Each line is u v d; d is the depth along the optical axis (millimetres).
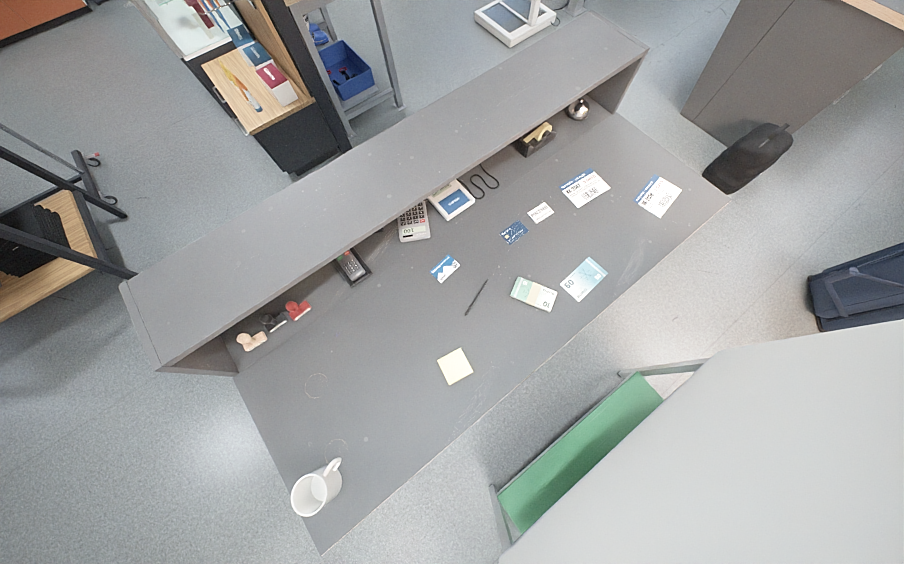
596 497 780
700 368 1021
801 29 1613
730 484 539
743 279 1860
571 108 1167
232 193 2157
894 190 2052
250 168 2230
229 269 737
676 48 2569
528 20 2567
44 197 2043
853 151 2168
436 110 899
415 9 2821
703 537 488
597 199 1062
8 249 1533
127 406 1684
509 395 1661
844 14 1481
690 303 1815
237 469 1567
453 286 964
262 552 1446
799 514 421
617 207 1050
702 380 928
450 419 832
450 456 1567
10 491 1555
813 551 374
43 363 1775
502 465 1548
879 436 438
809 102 1747
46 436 1640
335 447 815
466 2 2841
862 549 345
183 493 1536
